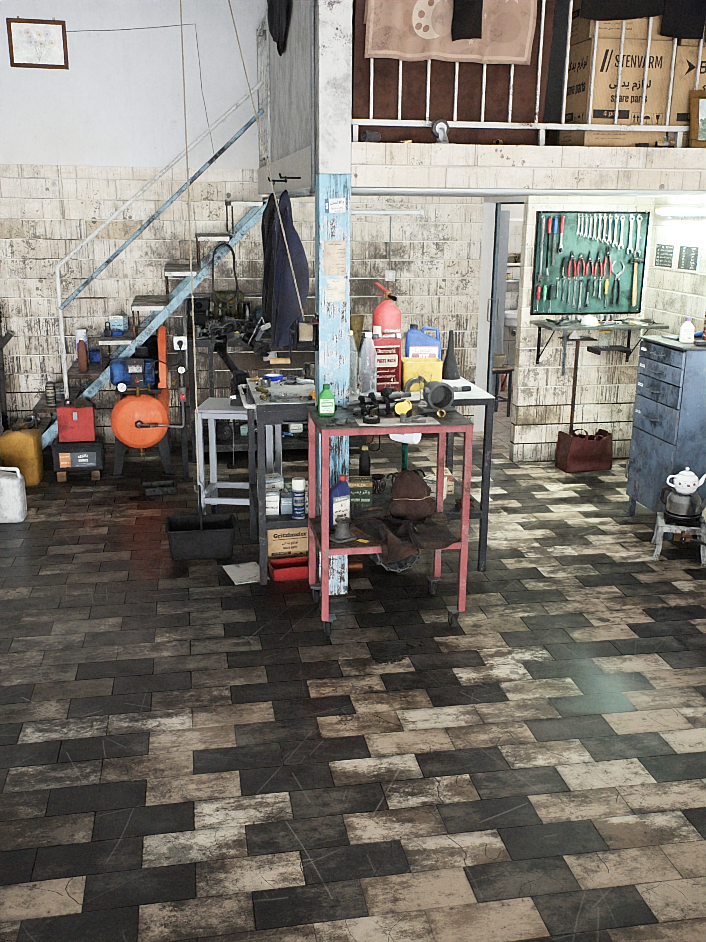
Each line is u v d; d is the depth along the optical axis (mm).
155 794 3008
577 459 6708
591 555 5116
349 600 4497
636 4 4111
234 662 3876
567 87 4447
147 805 2953
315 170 4069
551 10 4101
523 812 2936
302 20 4492
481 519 4793
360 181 4051
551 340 6775
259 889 2597
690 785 3086
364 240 7337
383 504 4874
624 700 3610
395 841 2796
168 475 6549
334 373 4256
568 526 5580
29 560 4968
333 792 3024
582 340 6615
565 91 4183
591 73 4190
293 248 4612
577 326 6374
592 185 4237
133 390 6263
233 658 3910
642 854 2755
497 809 2949
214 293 6436
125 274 7089
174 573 4808
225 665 3850
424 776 3114
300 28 4572
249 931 2448
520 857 2734
